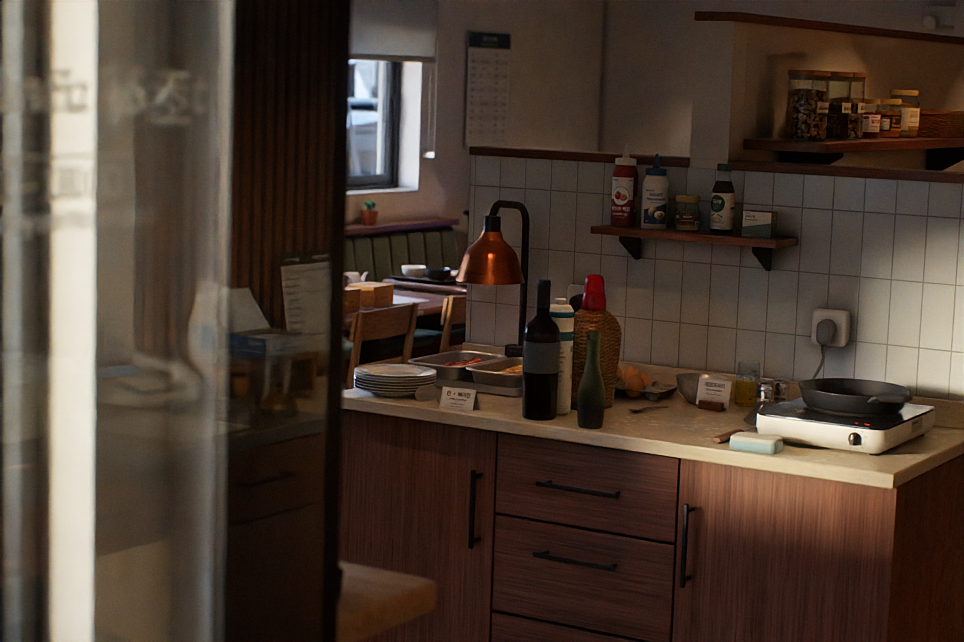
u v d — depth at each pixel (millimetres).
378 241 8913
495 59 9842
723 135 4486
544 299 4140
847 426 3884
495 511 4239
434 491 4311
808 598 3850
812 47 4870
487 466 4229
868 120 4874
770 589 3893
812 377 4331
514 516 4220
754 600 3914
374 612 2425
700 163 4524
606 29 10848
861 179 4317
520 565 4208
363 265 8794
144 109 1725
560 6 10400
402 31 8995
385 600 2451
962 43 5902
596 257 4697
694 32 10562
